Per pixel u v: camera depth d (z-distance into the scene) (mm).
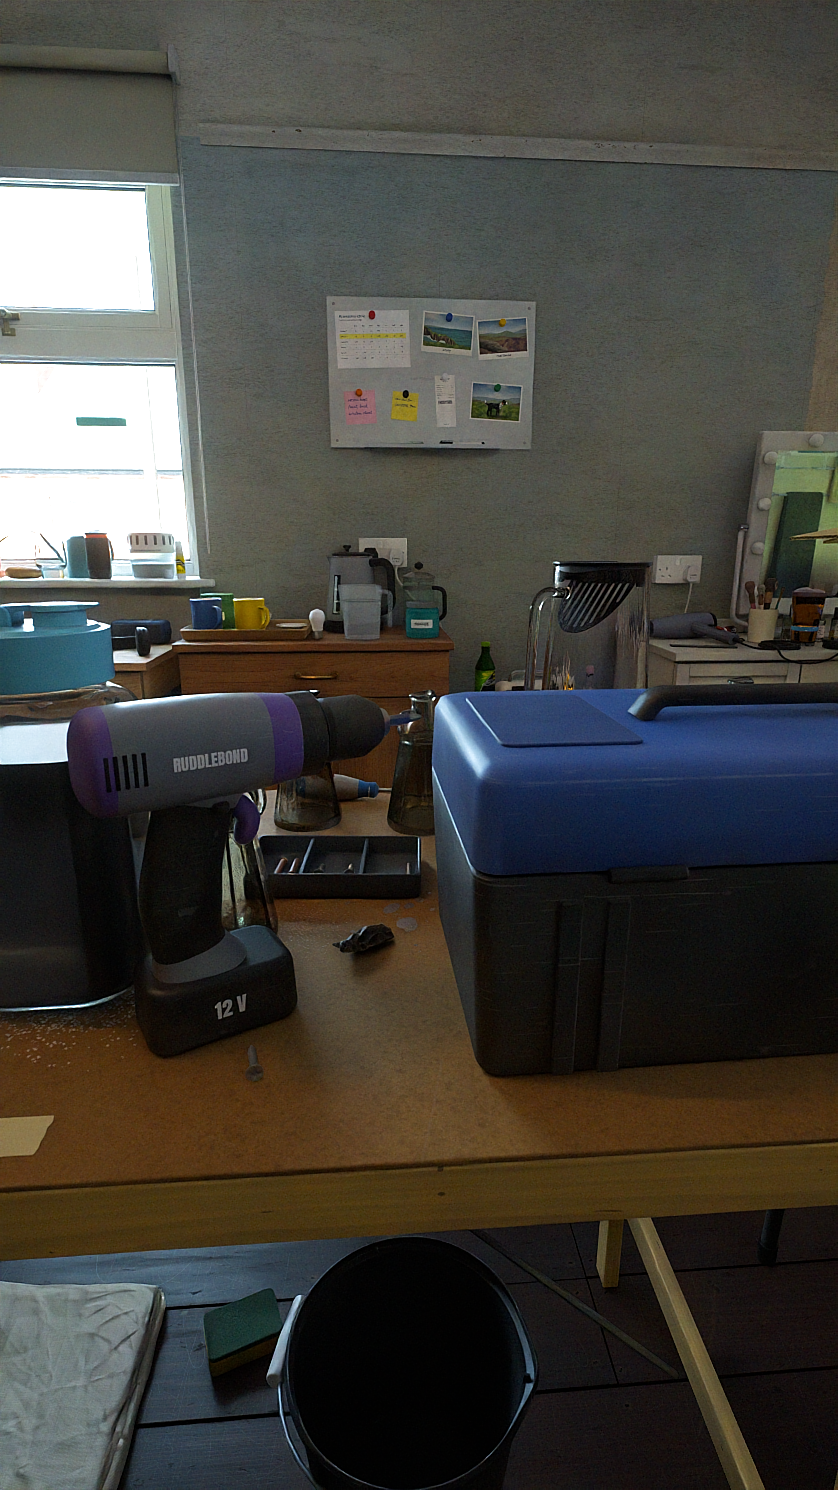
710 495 2298
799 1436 875
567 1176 359
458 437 2190
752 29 1986
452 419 2175
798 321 2185
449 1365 877
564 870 368
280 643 1878
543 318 2131
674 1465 847
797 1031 414
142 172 1943
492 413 2179
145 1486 827
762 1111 381
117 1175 342
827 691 459
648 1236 940
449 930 505
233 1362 940
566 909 371
